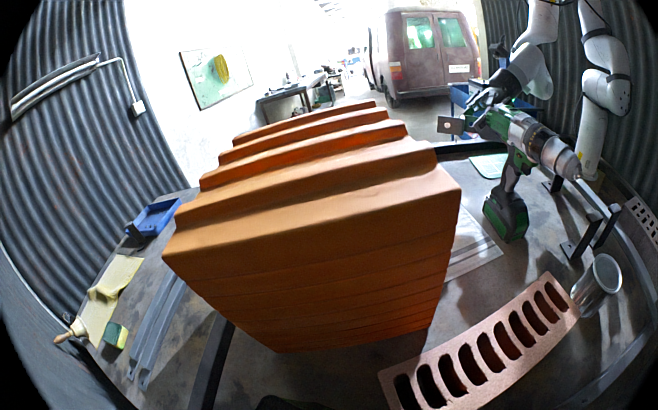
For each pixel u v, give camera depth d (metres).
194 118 1.542
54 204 0.393
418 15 2.245
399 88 2.853
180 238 0.154
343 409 0.199
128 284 0.452
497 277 0.293
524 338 0.155
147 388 0.202
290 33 3.821
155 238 0.628
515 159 0.292
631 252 0.132
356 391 0.218
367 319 0.219
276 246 0.140
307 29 5.856
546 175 0.440
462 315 0.267
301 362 0.266
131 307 0.377
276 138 0.269
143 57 0.919
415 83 2.763
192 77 1.458
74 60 0.366
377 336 0.259
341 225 0.134
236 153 0.272
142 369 0.236
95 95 0.602
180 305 0.379
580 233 0.273
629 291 0.112
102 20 0.443
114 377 0.193
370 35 3.621
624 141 0.331
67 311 0.342
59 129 0.396
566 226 0.303
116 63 0.694
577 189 0.325
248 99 2.439
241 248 0.139
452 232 0.151
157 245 0.589
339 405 0.205
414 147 0.163
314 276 0.162
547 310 0.160
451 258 0.352
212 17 1.604
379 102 4.310
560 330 0.127
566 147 0.176
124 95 0.826
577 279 0.214
